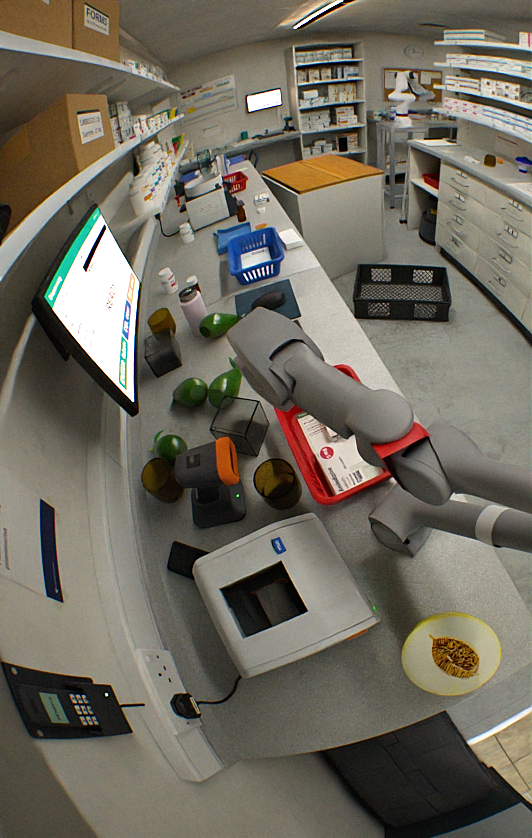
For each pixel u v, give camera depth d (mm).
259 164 3177
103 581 366
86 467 474
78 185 223
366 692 467
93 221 430
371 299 2123
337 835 285
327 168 2085
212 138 2608
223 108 2316
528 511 297
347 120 2824
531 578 1381
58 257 296
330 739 406
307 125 2821
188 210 1234
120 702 230
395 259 2663
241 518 641
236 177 1695
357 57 2159
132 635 337
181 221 1458
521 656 487
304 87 2495
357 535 633
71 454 433
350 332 912
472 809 469
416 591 573
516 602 548
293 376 423
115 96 438
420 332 2197
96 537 405
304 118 2728
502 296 2109
